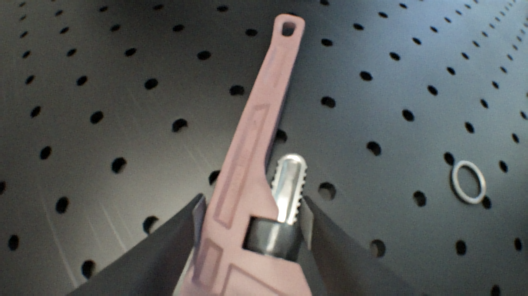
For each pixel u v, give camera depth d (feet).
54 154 0.526
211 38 0.718
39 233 0.441
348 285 0.222
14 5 0.825
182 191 0.515
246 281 0.386
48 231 0.447
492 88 0.742
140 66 0.658
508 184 0.572
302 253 0.477
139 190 0.508
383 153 0.586
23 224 0.444
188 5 0.791
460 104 0.684
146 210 0.491
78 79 0.633
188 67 0.662
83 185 0.501
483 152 0.612
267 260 0.396
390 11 0.868
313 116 0.617
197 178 0.530
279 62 0.623
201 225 0.430
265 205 0.439
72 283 0.408
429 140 0.613
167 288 0.250
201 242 0.413
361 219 0.513
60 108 0.584
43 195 0.479
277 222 0.409
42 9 0.795
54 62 0.658
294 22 0.698
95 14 0.767
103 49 0.685
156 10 0.775
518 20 1.080
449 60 0.775
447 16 0.921
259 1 0.818
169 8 0.781
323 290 0.447
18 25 0.751
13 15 0.787
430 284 0.454
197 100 0.616
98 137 0.555
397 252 0.484
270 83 0.589
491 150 0.618
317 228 0.356
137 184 0.514
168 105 0.605
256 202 0.442
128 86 0.625
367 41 0.764
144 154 0.545
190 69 0.660
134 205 0.493
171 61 0.670
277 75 0.598
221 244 0.411
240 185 0.470
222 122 0.593
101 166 0.524
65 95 0.603
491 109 0.693
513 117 0.691
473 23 0.936
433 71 0.736
